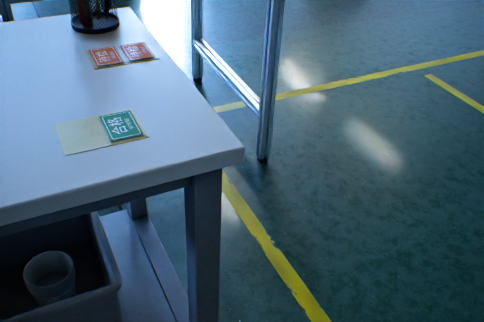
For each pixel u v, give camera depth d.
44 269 0.995
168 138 0.605
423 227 1.633
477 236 1.610
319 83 2.397
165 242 1.532
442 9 3.293
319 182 1.796
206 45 2.174
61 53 0.777
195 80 2.351
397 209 1.698
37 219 0.559
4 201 0.505
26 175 0.539
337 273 1.462
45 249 1.067
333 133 2.055
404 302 1.389
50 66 0.741
